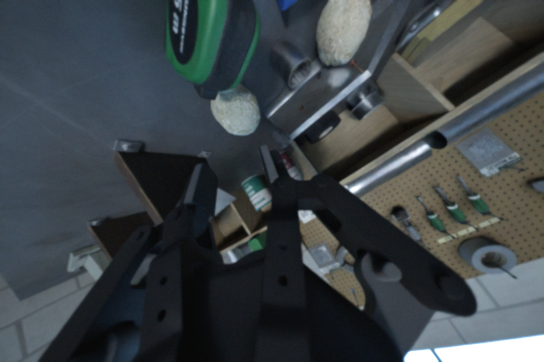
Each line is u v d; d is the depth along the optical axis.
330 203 0.051
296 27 0.148
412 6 0.224
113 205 0.223
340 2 0.119
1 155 0.090
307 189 0.064
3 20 0.055
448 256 0.492
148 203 0.143
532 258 0.399
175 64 0.093
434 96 0.334
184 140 0.201
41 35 0.064
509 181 0.413
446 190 0.484
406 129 0.508
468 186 0.458
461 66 0.429
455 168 0.470
